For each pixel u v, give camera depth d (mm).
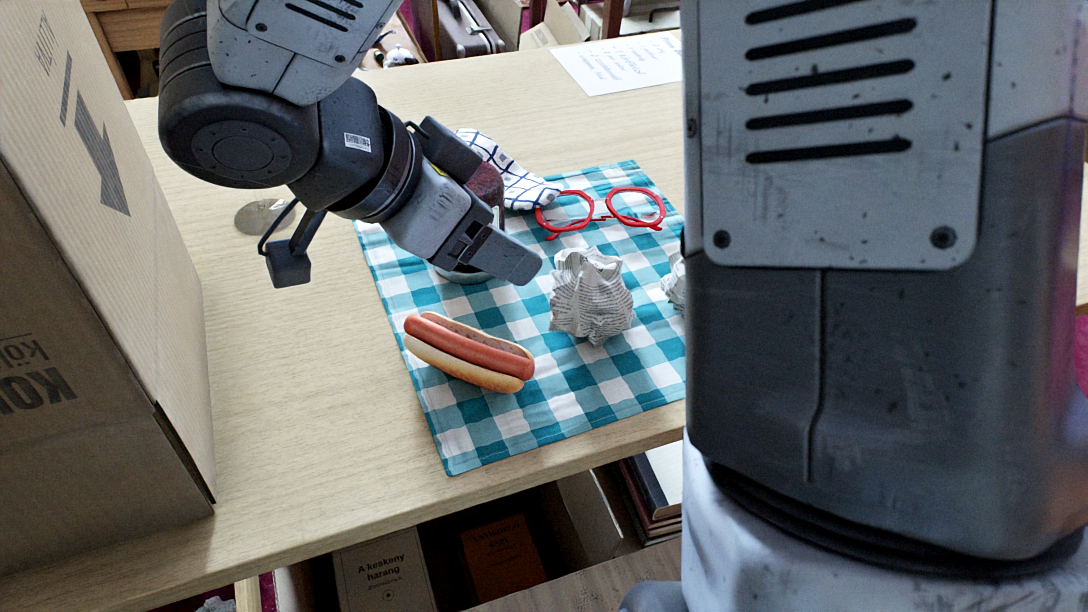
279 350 640
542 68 1034
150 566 498
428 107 944
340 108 377
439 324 632
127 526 500
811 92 140
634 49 1088
